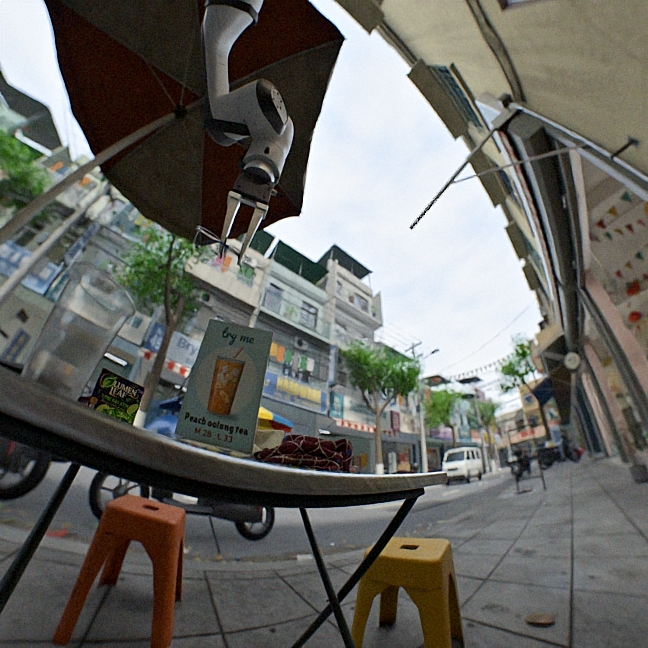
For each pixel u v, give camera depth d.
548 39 0.684
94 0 0.482
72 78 0.650
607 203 1.776
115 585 0.416
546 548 0.805
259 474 0.165
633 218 1.973
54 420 0.079
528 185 2.069
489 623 0.429
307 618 0.550
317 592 0.746
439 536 1.562
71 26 0.514
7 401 0.063
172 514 0.546
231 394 0.251
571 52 0.616
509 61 1.118
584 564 0.539
